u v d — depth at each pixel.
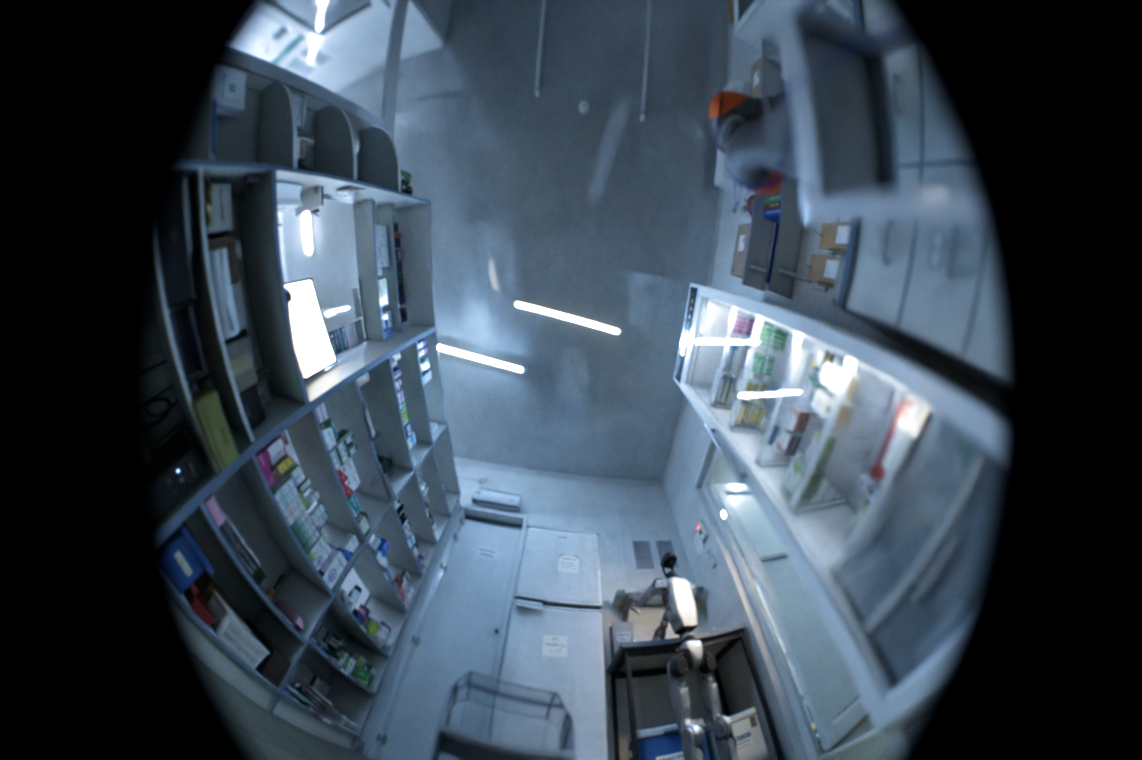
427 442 1.875
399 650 1.230
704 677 0.928
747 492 2.113
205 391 0.269
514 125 1.798
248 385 0.457
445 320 2.459
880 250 0.360
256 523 0.561
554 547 1.605
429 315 1.779
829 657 0.776
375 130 0.990
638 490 3.019
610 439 2.929
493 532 2.376
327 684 0.722
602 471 3.106
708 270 2.211
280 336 0.599
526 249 2.210
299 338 0.805
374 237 1.205
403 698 1.016
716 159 1.824
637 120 1.761
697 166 1.869
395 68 1.047
